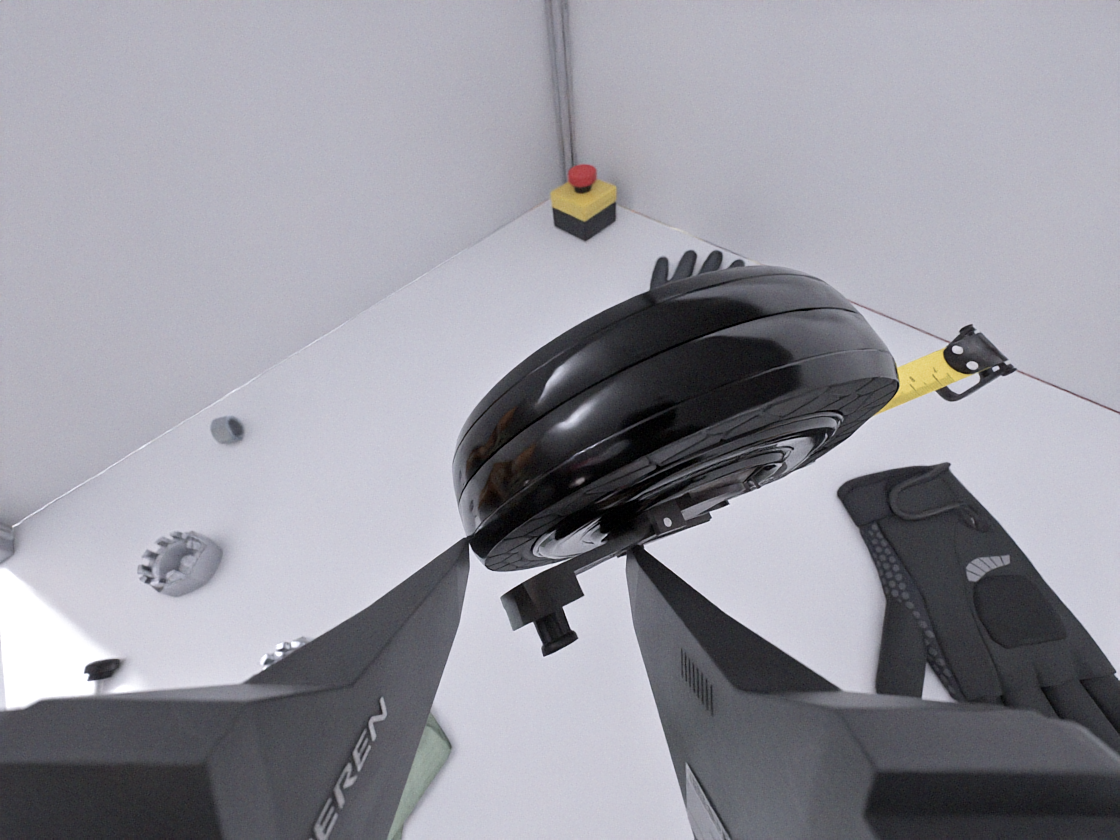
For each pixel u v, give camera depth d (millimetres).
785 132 438
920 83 346
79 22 302
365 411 475
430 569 99
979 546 313
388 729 74
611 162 625
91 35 308
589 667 312
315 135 433
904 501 337
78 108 322
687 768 79
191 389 481
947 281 417
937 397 412
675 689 84
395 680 76
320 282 517
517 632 330
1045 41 291
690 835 256
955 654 278
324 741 57
